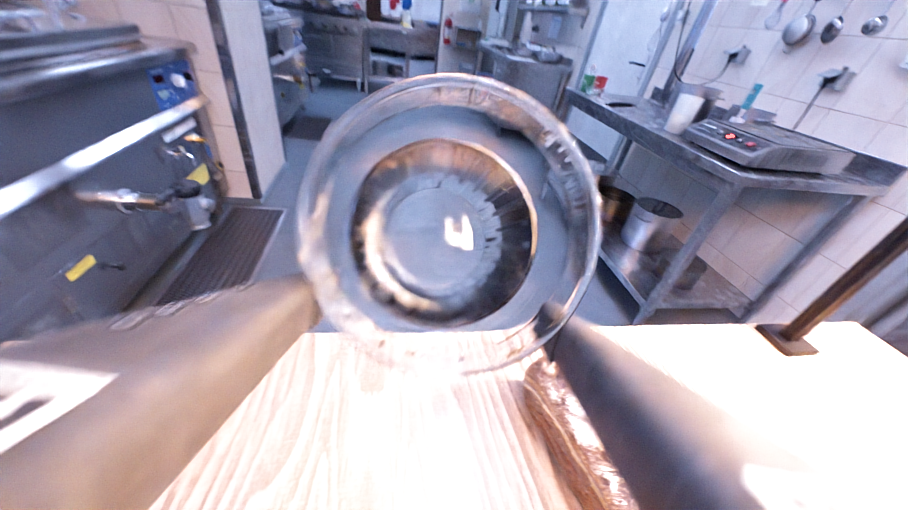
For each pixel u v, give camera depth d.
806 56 1.587
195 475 0.305
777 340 0.548
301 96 3.622
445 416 0.380
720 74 1.915
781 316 1.652
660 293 1.500
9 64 0.883
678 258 1.411
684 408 0.066
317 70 4.830
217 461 0.315
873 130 1.363
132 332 0.058
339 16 4.535
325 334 0.447
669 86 2.139
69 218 1.015
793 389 0.484
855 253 1.403
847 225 1.429
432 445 0.353
